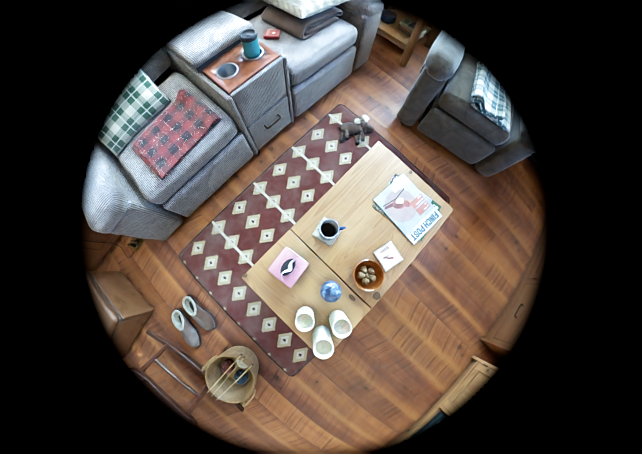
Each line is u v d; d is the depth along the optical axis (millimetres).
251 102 989
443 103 1106
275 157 1454
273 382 1217
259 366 1232
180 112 956
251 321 1269
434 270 1346
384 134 1499
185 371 1211
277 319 1275
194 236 1355
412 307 1306
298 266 761
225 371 1143
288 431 1161
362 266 855
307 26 1002
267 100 1062
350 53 1256
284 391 1209
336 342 836
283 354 1241
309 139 1472
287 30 1036
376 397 1209
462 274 1344
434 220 917
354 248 899
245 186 1416
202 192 1193
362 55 1394
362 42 1257
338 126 1493
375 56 1625
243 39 793
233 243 1345
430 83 1051
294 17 987
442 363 1246
